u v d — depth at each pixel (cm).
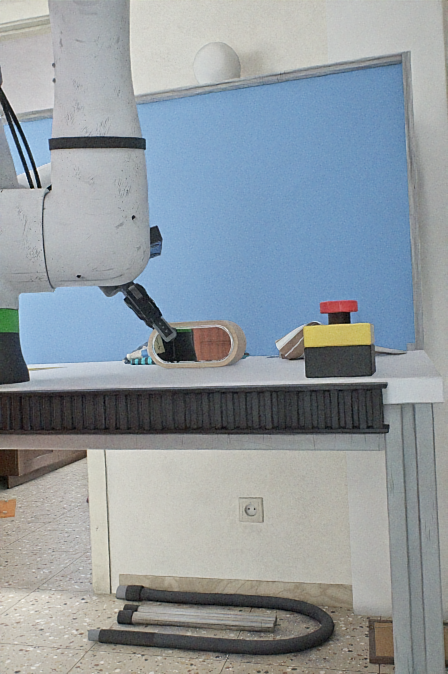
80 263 81.6
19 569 252.9
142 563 221.6
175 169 171.4
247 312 166.0
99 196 79.4
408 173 153.0
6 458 400.7
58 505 353.1
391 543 62.0
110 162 79.0
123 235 81.6
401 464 61.7
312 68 159.2
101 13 76.1
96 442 70.6
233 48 213.6
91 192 79.3
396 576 61.9
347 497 204.9
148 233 85.9
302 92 161.9
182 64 217.8
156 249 110.0
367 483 197.5
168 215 172.0
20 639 191.7
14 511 339.3
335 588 204.7
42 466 426.4
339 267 159.5
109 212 80.2
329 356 66.1
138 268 85.4
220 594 209.9
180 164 171.0
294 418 60.5
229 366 106.3
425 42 193.2
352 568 198.7
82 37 76.3
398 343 155.7
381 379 61.3
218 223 168.1
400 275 155.5
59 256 80.8
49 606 215.3
